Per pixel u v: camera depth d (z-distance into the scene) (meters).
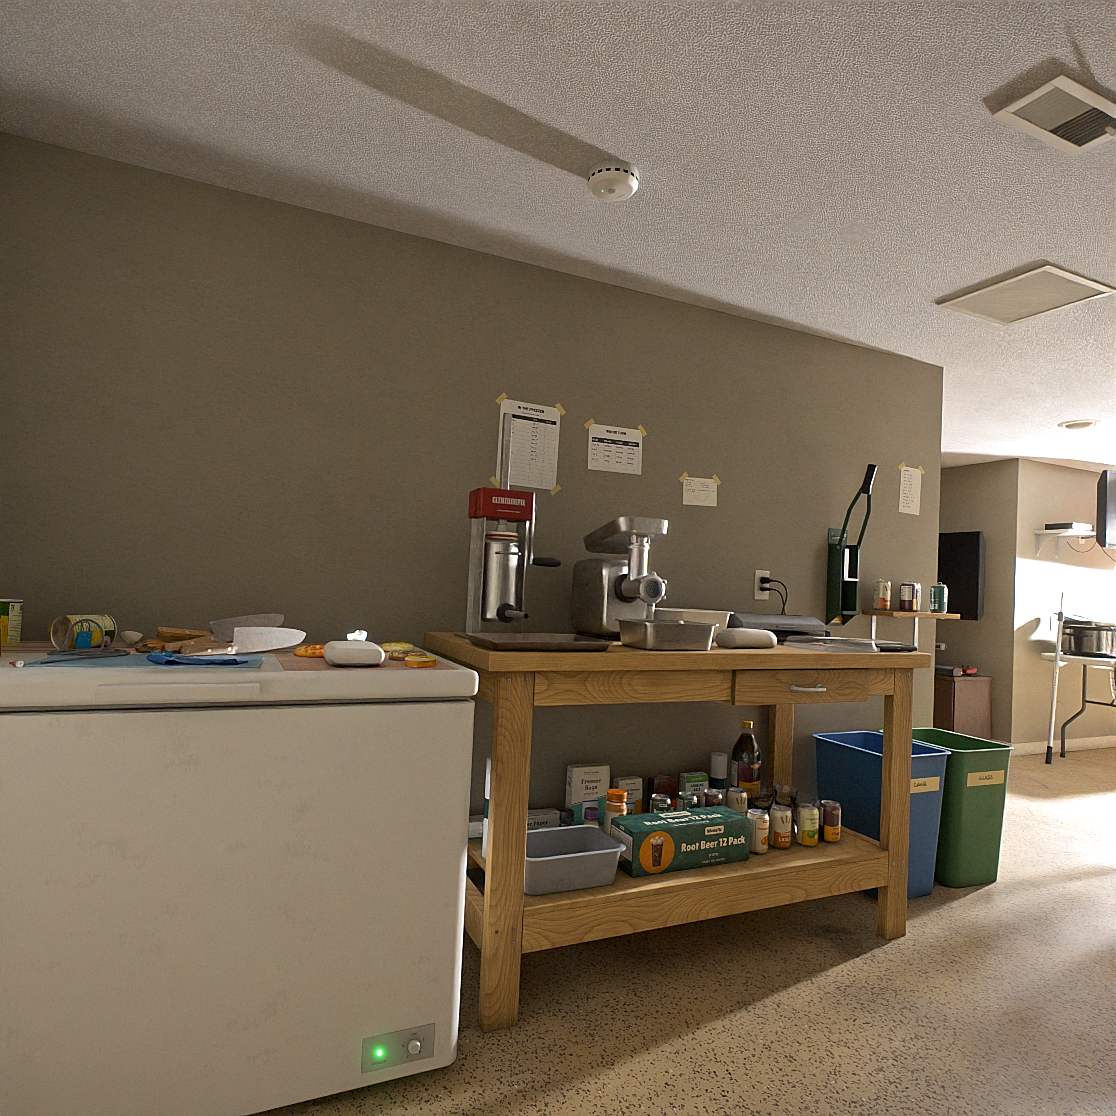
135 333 1.928
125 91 1.632
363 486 2.177
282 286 2.085
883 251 2.214
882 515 3.103
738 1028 1.770
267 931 1.387
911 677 2.322
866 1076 1.614
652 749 2.601
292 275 2.097
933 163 1.757
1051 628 5.332
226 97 1.636
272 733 1.394
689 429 2.682
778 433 2.863
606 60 1.465
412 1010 1.504
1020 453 5.051
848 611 2.897
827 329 2.881
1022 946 2.266
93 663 1.379
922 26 1.340
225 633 1.694
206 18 1.403
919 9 1.302
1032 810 3.782
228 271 2.025
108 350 1.901
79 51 1.511
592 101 1.591
